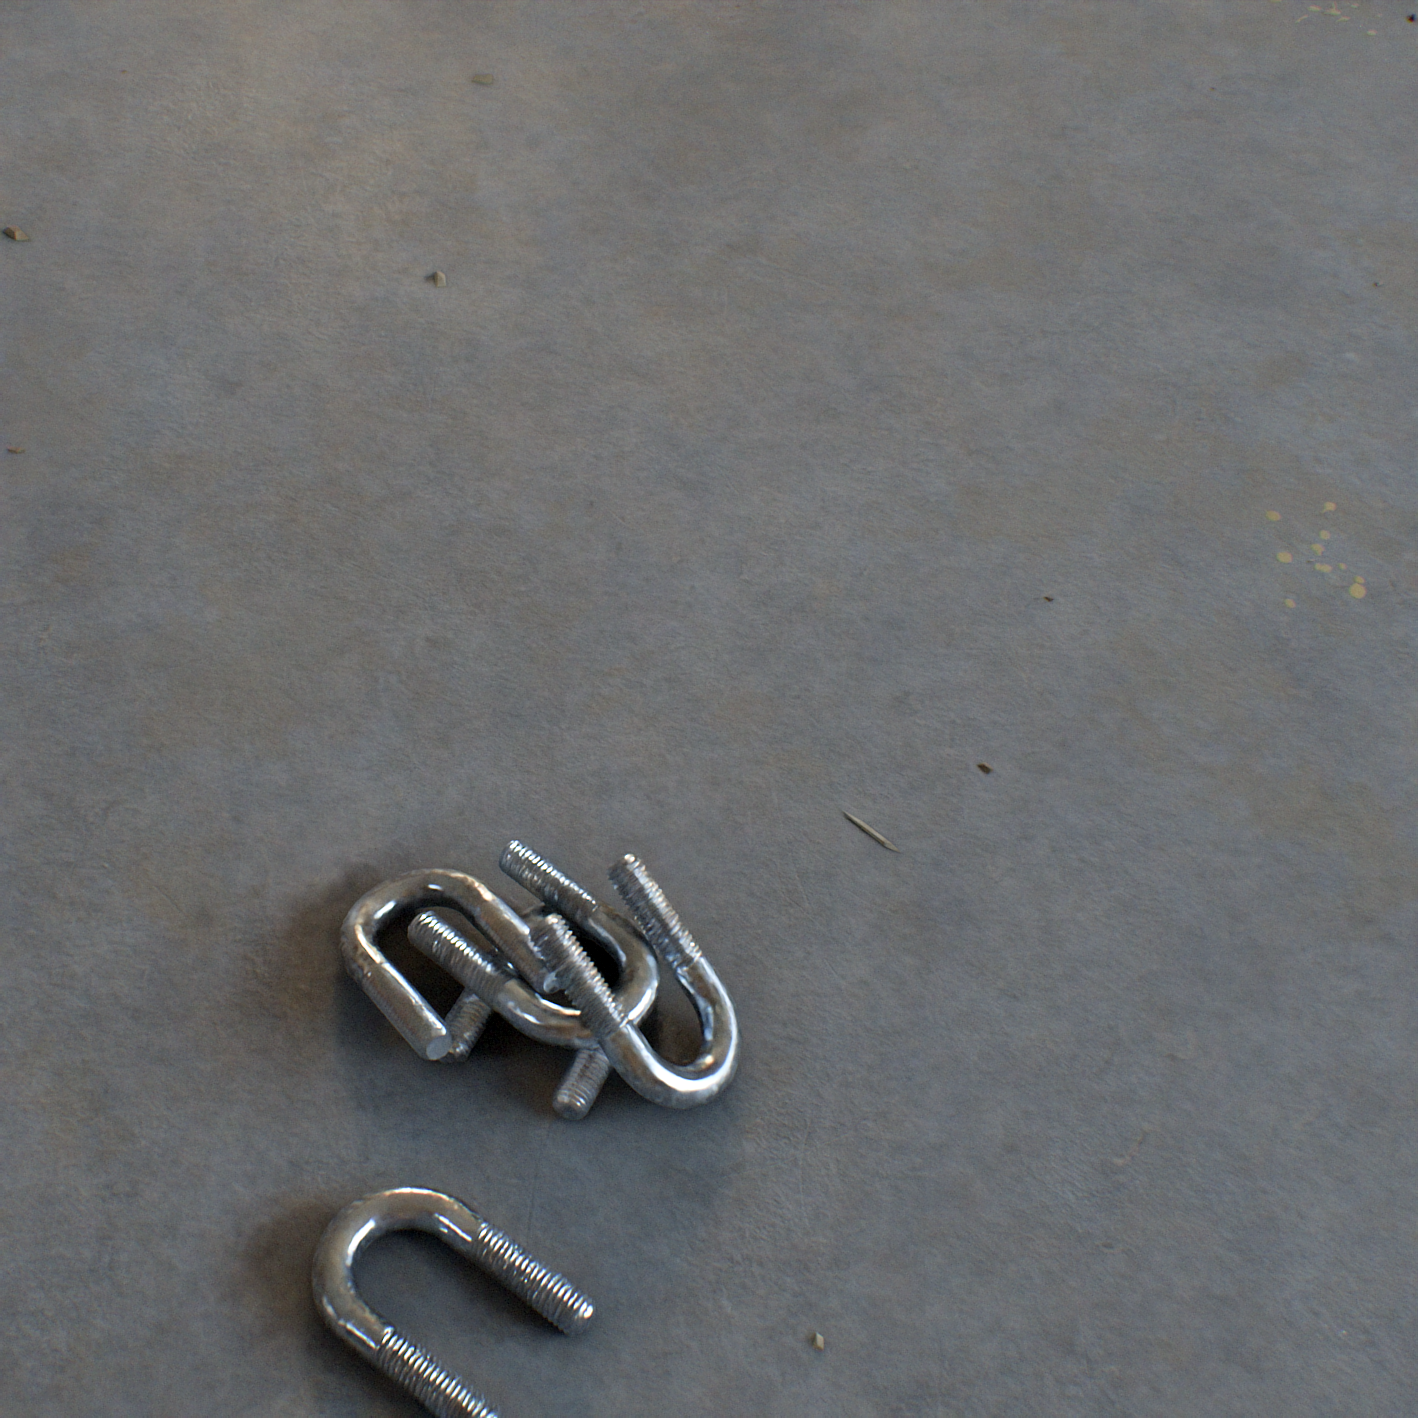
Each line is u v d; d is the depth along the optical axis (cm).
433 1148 49.9
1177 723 61.1
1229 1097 52.0
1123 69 88.0
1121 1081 52.2
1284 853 57.7
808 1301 47.5
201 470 66.9
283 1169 49.3
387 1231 47.7
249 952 53.6
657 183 80.0
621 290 75.0
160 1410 45.0
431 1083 51.1
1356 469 69.8
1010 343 73.9
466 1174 49.4
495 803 57.6
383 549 64.7
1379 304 76.7
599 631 62.6
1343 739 61.0
